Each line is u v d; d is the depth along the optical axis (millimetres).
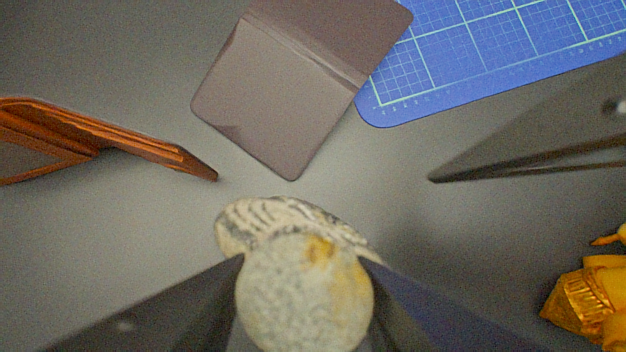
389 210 298
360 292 82
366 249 131
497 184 304
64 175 296
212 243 289
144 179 297
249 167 301
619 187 306
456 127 312
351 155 305
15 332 274
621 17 332
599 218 301
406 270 289
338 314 80
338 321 81
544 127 87
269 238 119
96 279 282
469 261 292
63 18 320
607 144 81
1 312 276
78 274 282
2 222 288
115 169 298
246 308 82
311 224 129
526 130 90
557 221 300
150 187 296
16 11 320
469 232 296
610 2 334
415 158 306
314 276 80
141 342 58
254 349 276
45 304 278
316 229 127
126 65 314
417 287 84
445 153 307
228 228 123
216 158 301
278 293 79
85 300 279
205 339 75
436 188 302
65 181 295
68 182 295
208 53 318
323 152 305
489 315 285
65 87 309
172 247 288
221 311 86
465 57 320
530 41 325
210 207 294
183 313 68
